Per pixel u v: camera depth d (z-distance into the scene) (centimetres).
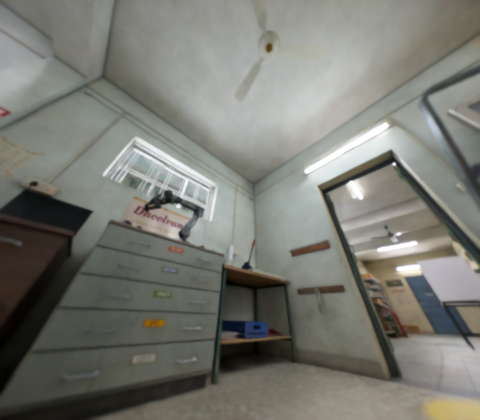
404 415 76.0
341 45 184.1
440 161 150.7
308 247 209.0
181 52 192.7
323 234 203.6
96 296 80.1
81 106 177.7
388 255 769.0
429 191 153.3
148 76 213.1
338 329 152.5
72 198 138.6
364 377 124.8
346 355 140.9
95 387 68.4
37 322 100.9
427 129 170.4
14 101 133.4
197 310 110.6
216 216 250.0
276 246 250.5
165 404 78.7
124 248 96.7
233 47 187.9
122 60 200.3
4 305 66.2
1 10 163.0
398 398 92.6
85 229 135.8
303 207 245.1
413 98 194.1
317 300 170.9
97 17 153.9
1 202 111.2
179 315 101.8
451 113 151.8
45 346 64.4
